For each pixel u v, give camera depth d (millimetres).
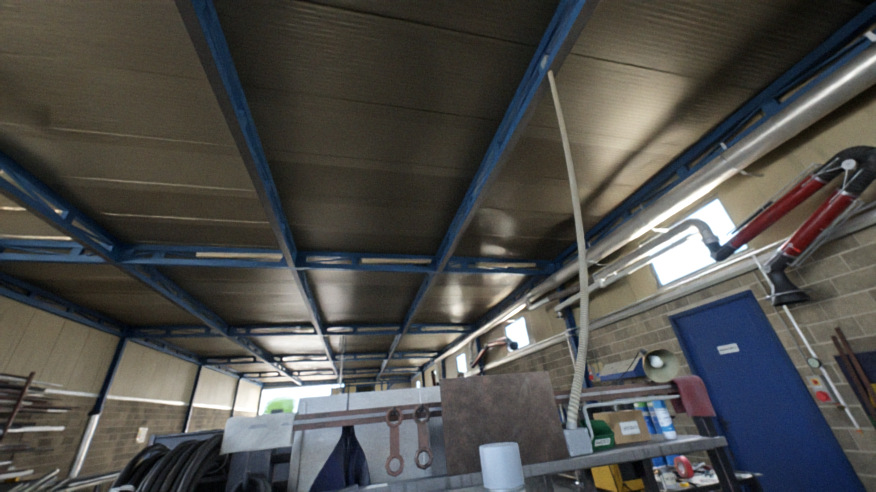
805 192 3385
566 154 2607
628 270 5619
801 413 3727
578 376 1664
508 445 524
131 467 1101
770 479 3983
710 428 1732
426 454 1661
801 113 3428
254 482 1145
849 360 3337
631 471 2118
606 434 1705
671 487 2473
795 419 3775
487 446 538
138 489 1027
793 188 3481
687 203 4757
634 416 1893
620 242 5841
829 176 3225
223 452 1252
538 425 1492
